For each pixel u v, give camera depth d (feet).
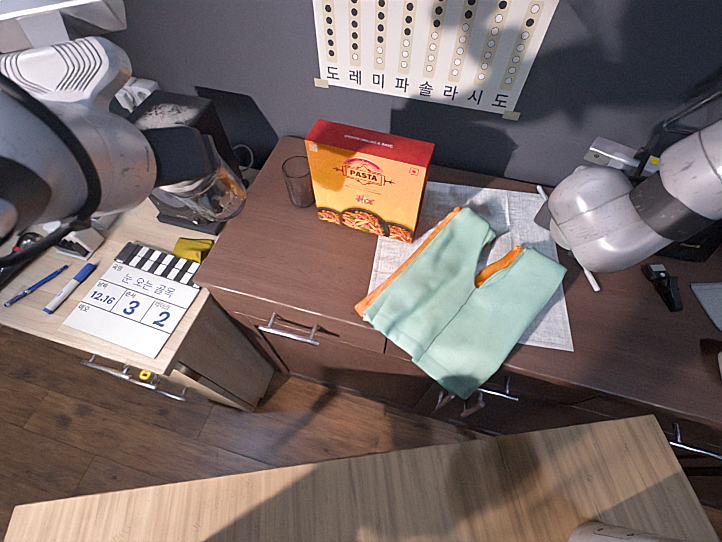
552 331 2.053
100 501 1.582
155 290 2.605
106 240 2.870
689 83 1.917
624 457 1.687
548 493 1.608
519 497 1.599
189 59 2.680
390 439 4.259
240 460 4.131
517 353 1.985
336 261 2.310
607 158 1.550
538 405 2.623
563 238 1.365
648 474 1.650
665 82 1.944
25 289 2.625
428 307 2.069
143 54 2.760
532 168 2.645
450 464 1.667
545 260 2.127
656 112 2.084
